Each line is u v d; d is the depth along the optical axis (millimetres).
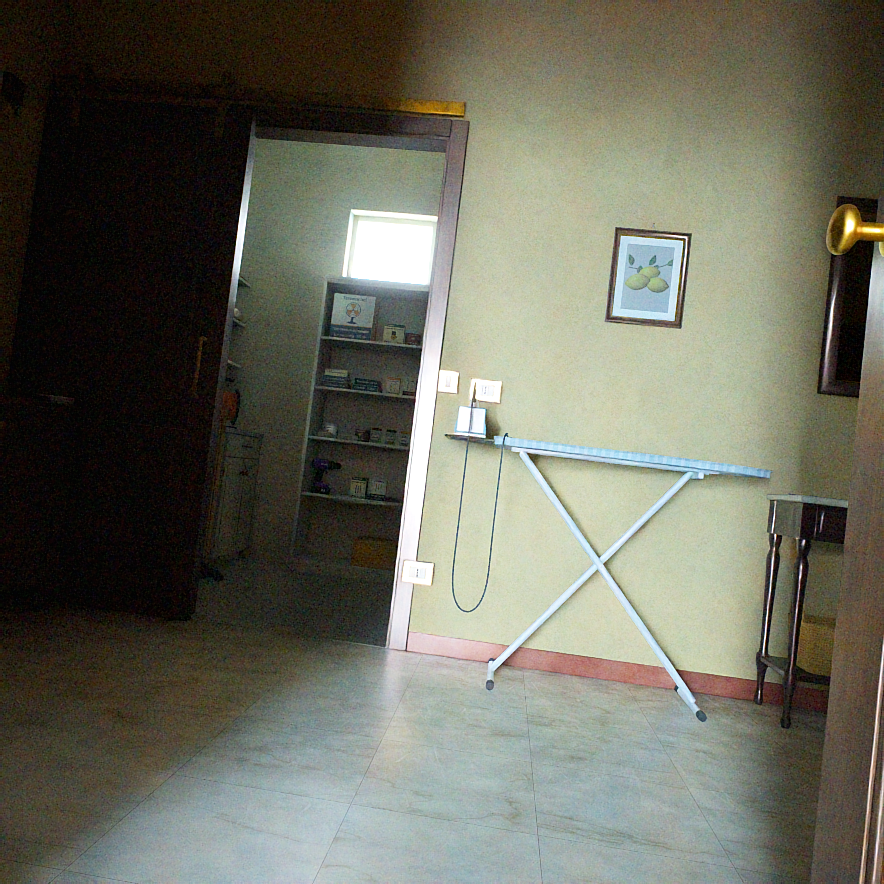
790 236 2896
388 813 1550
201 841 1353
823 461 2846
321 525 4929
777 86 2928
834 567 2824
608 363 2940
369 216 5118
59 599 3037
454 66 3055
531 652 2907
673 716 2497
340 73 3100
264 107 3110
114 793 1495
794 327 2879
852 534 756
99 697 2027
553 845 1497
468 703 2370
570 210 2982
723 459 2881
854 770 694
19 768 1554
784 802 1866
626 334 2938
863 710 690
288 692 2264
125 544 3026
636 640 2880
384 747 1913
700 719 2473
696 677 2844
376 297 4947
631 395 2926
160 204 3080
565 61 3013
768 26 2942
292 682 2368
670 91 2967
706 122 2948
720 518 2872
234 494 4594
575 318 2960
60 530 2989
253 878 1256
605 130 2984
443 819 1553
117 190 3101
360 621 3410
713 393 2896
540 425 2954
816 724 2609
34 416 2742
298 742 1877
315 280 5030
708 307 2913
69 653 2392
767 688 2818
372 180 5025
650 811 1716
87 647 2483
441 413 2993
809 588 2829
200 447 3010
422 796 1651
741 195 2921
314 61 3113
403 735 2015
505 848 1462
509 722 2231
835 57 2912
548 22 3027
